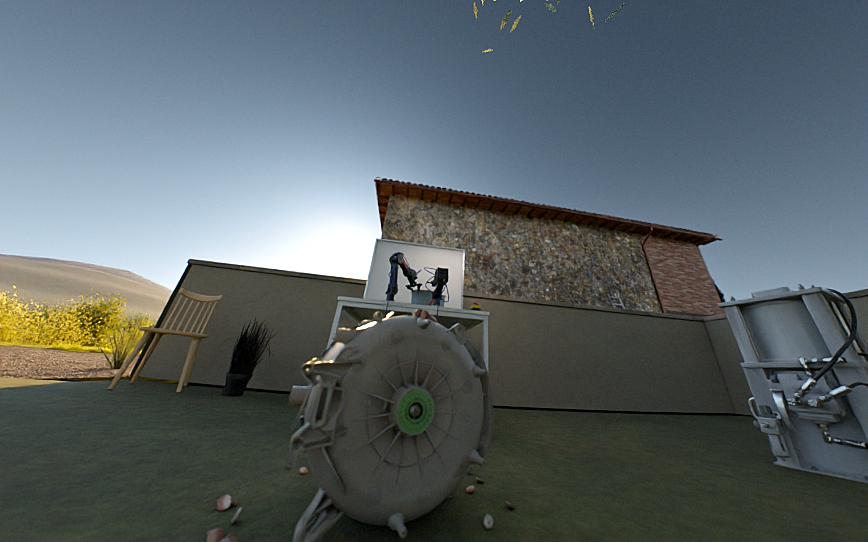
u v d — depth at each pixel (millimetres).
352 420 553
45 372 1881
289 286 2892
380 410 599
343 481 507
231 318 2649
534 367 2943
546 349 3058
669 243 9978
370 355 620
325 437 512
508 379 2840
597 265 8928
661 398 3018
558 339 3138
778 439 1112
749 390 2975
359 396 577
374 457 548
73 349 3939
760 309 1342
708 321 3543
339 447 524
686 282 9251
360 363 603
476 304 2039
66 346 3857
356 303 1851
